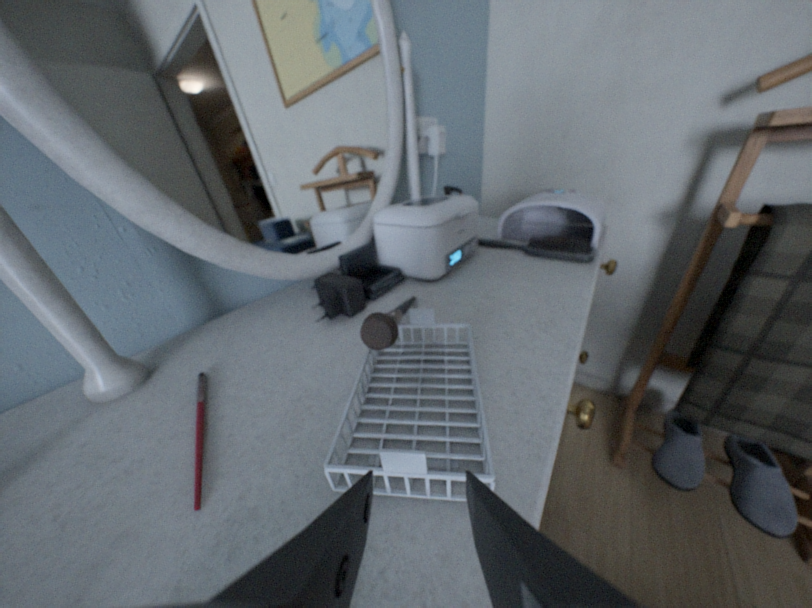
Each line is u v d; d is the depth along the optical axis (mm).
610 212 838
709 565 638
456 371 240
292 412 216
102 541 148
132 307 310
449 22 660
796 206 479
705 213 719
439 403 211
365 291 368
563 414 196
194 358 291
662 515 729
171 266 330
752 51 575
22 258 195
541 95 813
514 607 62
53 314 212
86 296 279
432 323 260
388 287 388
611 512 744
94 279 281
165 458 189
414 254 394
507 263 453
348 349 282
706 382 632
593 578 54
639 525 714
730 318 560
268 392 237
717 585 609
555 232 576
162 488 171
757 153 542
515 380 225
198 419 210
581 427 269
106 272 287
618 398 1065
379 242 427
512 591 63
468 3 706
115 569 137
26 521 161
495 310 325
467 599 118
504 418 195
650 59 661
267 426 206
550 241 490
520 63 809
